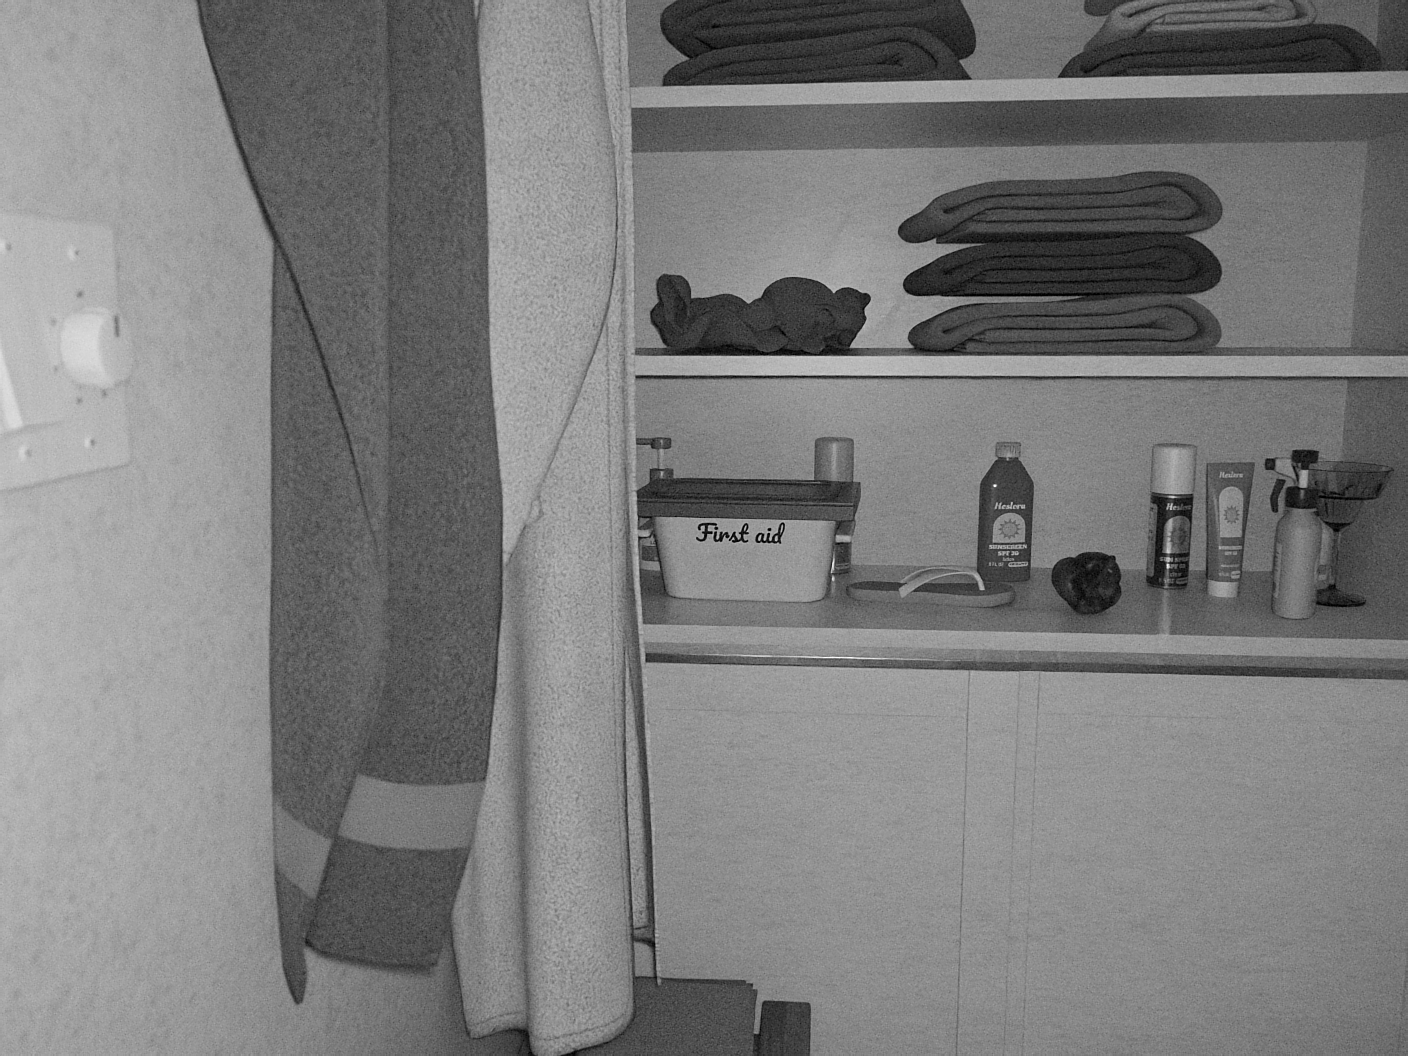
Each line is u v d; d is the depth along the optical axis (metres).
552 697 1.031
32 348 0.511
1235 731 1.376
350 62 0.633
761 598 1.543
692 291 1.738
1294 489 1.448
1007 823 1.392
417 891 0.744
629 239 1.021
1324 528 1.651
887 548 1.772
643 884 1.138
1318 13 1.601
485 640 0.759
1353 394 1.653
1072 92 1.299
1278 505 1.710
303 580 0.701
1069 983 1.445
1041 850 1.421
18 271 0.506
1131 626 1.421
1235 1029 1.435
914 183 1.685
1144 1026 1.445
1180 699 1.370
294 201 0.622
